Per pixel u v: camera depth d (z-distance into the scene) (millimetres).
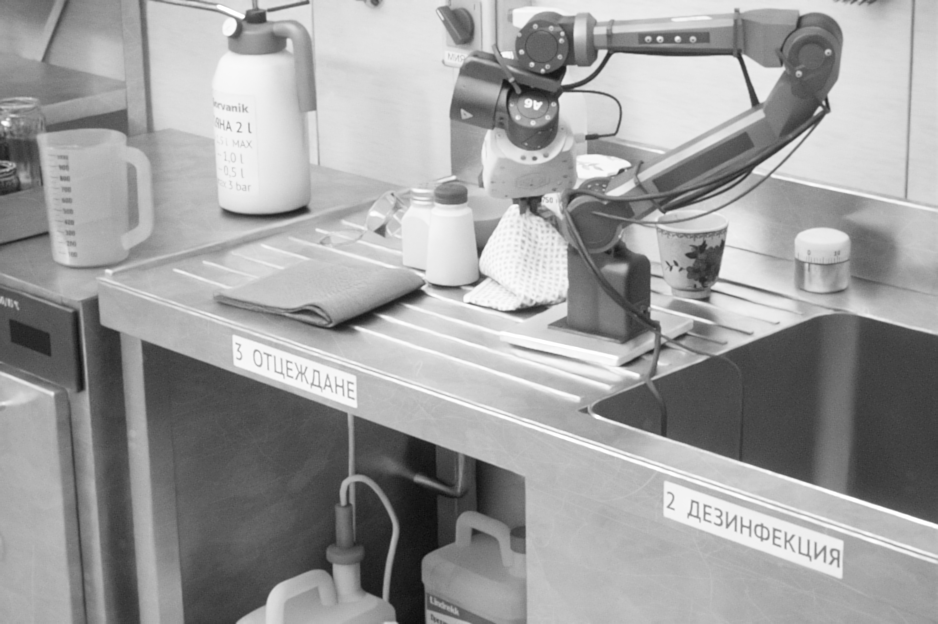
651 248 2761
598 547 2216
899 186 2588
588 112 2902
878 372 2510
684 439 2386
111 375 2771
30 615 2927
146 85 3554
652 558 2167
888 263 2599
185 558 2917
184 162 3316
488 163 2462
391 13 3119
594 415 2236
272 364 2494
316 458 3045
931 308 2525
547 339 2421
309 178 3067
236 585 2990
